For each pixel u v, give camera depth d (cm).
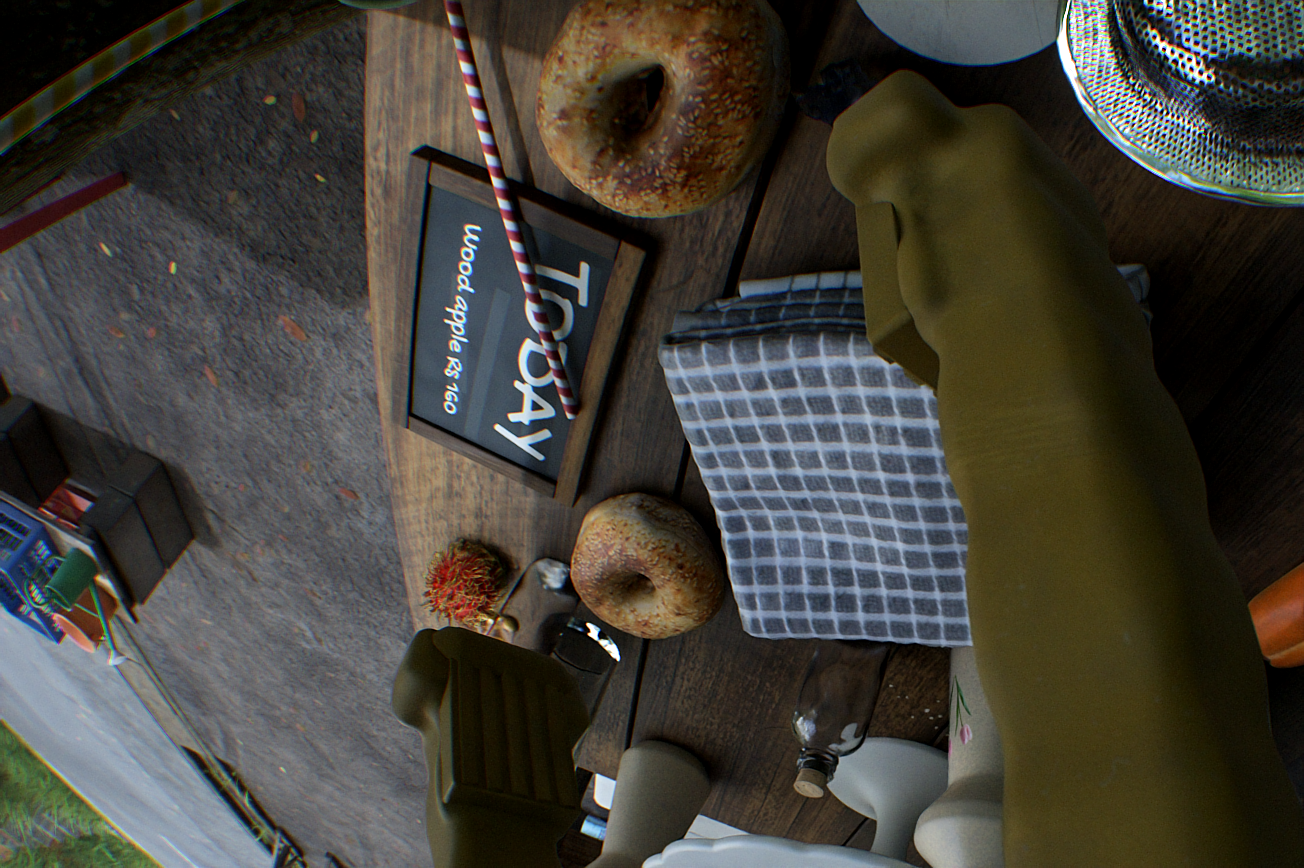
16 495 179.0
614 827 59.3
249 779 431.0
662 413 37.7
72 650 331.8
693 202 26.1
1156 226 26.6
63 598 162.9
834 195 27.8
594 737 65.1
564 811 14.2
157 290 136.0
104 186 106.0
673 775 61.3
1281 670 43.7
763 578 35.3
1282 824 5.7
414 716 14.1
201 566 234.0
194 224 121.2
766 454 30.7
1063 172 8.9
